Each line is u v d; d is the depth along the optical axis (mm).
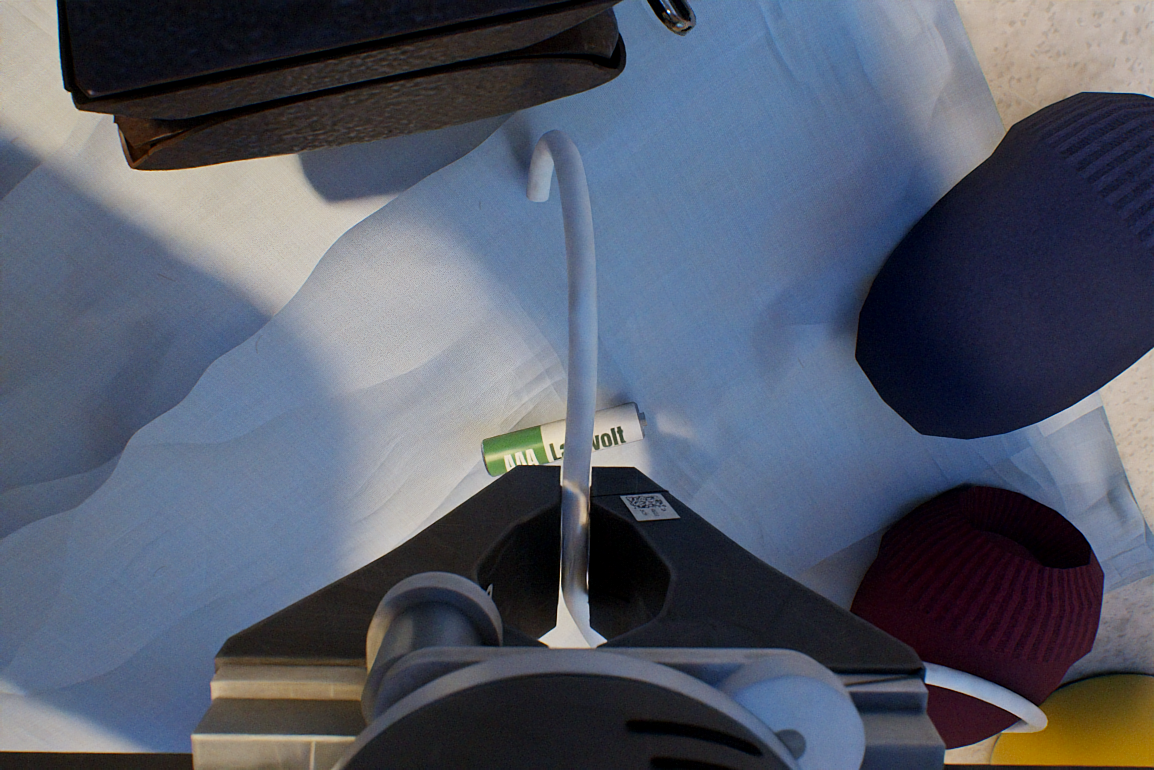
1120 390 287
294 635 129
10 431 252
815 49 220
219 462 264
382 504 278
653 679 94
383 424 263
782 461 285
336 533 282
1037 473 297
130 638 295
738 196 238
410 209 231
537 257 242
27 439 253
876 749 114
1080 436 291
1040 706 355
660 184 234
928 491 297
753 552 304
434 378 257
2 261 227
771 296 254
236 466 265
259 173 223
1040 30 227
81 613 287
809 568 310
